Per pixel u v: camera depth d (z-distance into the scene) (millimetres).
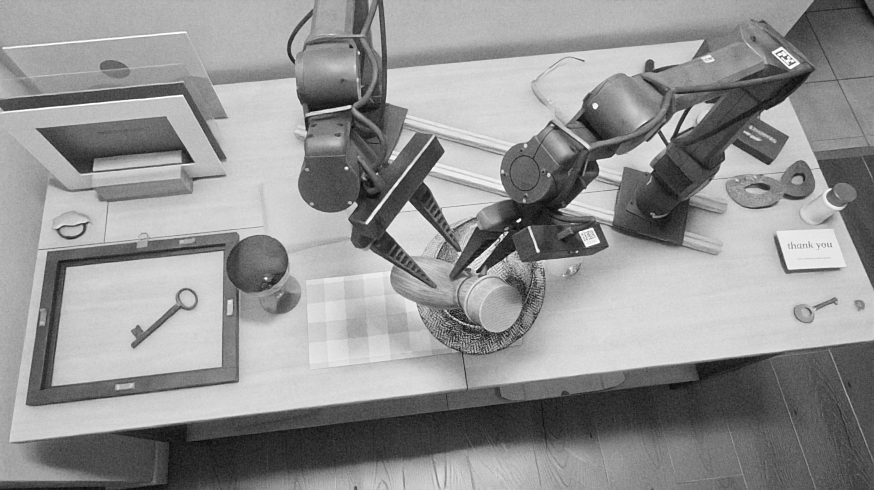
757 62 614
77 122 930
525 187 546
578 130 552
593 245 619
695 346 992
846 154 2040
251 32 1113
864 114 2108
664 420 1692
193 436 1484
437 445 1665
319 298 1023
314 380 969
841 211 1956
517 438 1672
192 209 1091
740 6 1205
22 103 915
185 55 998
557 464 1645
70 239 1067
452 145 1147
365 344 991
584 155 517
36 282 1035
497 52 1249
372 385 965
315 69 536
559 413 1700
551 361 981
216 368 970
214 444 1665
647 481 1628
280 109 1179
